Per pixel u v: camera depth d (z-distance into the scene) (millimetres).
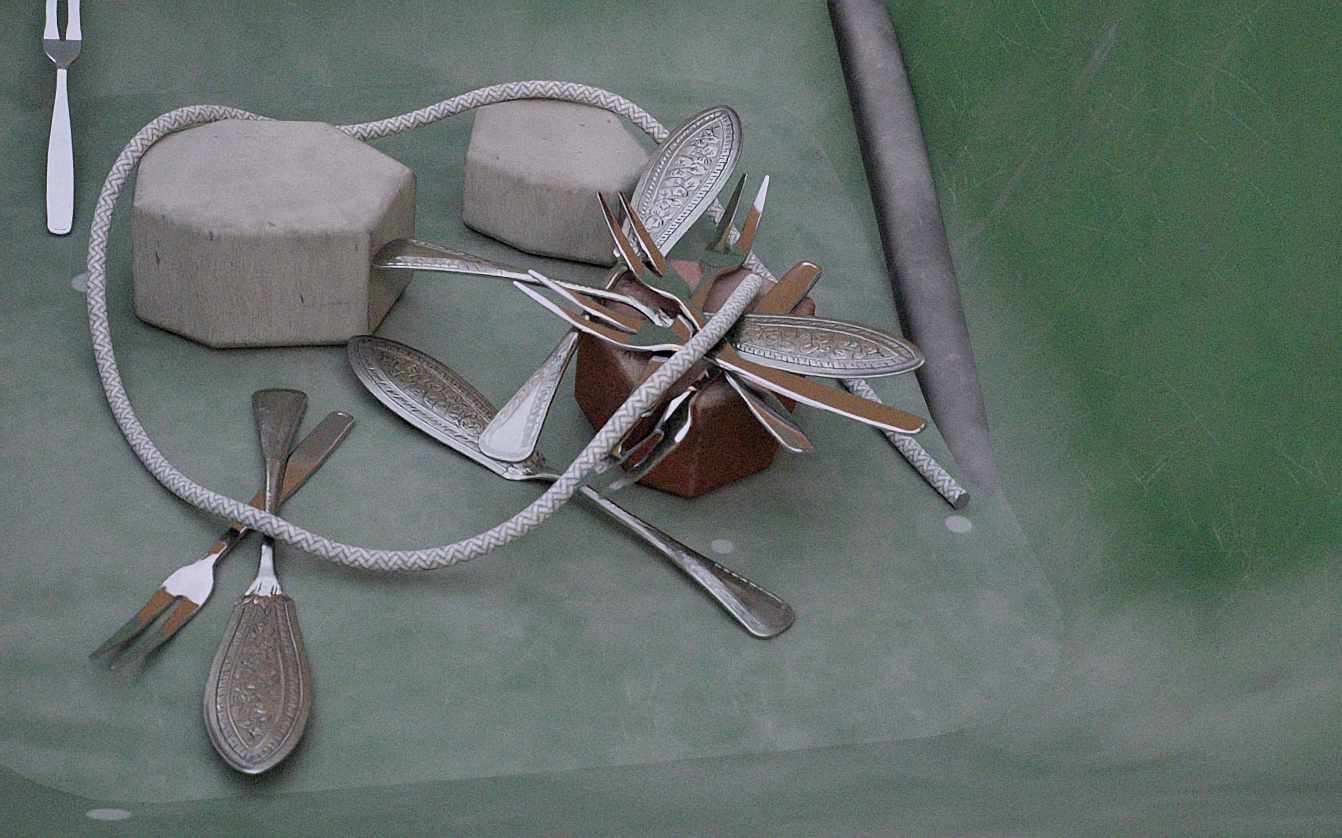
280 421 808
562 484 746
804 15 1035
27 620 726
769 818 599
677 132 879
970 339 872
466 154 902
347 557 750
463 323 872
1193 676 710
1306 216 743
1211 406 760
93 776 677
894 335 788
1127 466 788
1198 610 733
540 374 784
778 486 811
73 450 794
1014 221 887
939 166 938
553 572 766
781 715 722
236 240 817
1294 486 716
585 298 807
